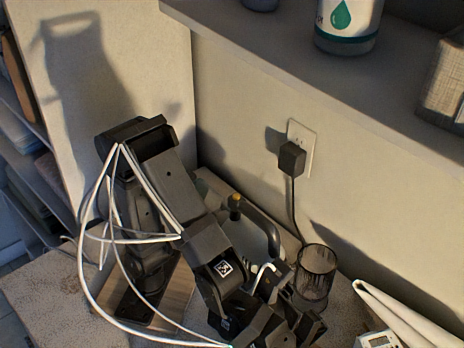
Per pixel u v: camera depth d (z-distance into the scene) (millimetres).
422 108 534
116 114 1077
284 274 757
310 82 592
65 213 1339
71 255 1111
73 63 945
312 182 1031
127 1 952
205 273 707
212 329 980
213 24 698
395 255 944
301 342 795
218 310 717
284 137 1033
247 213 985
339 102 565
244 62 1019
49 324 989
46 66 912
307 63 623
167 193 703
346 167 932
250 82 1035
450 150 502
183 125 1239
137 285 1002
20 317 1002
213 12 724
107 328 982
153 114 1150
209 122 1236
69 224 1311
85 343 959
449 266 856
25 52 874
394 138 530
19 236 2194
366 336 896
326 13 605
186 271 1065
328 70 611
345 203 983
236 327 734
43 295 1037
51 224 1701
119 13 954
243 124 1125
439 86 507
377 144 848
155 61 1072
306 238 1146
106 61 990
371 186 906
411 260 918
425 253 884
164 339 709
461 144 508
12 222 2128
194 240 702
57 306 1018
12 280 1064
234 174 1261
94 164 1112
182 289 1032
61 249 1123
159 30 1037
